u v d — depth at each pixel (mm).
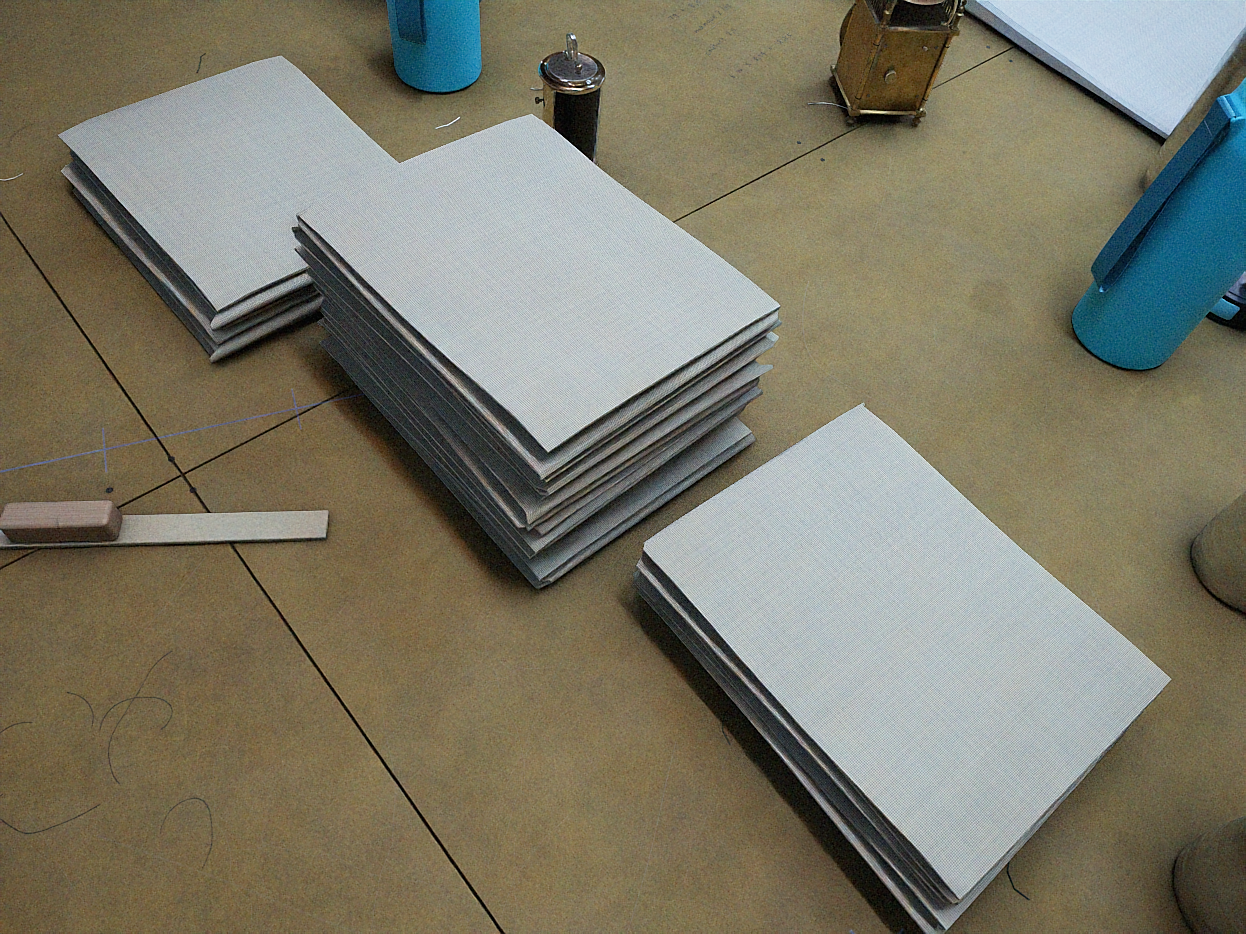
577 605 551
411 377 535
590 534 553
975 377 690
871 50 803
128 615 520
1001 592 513
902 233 778
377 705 505
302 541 558
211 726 490
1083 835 501
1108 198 834
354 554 556
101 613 519
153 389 611
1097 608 584
